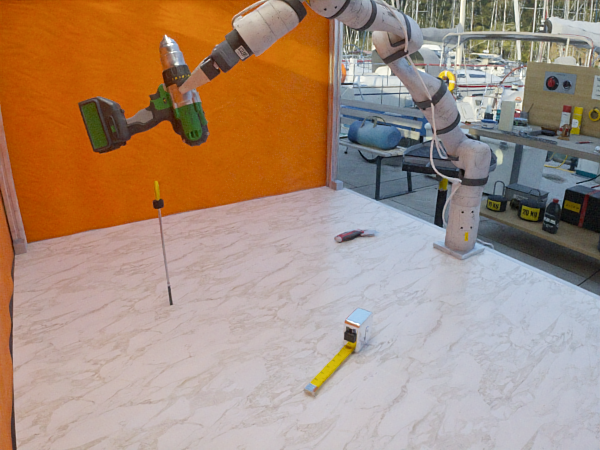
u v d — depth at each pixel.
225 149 1.630
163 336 0.903
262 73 1.617
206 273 1.174
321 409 0.718
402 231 1.464
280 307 1.021
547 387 0.747
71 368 0.790
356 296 1.070
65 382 0.751
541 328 0.926
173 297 1.054
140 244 1.345
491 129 2.931
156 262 1.230
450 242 1.297
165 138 1.498
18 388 0.723
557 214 2.647
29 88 1.198
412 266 1.222
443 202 2.336
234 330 0.932
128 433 0.652
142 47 1.349
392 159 5.574
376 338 0.908
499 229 3.355
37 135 1.255
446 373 0.800
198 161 1.588
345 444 0.647
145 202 1.526
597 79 2.747
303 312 1.002
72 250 1.294
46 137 1.273
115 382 0.763
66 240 1.365
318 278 1.155
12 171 1.248
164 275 1.159
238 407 0.720
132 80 1.366
